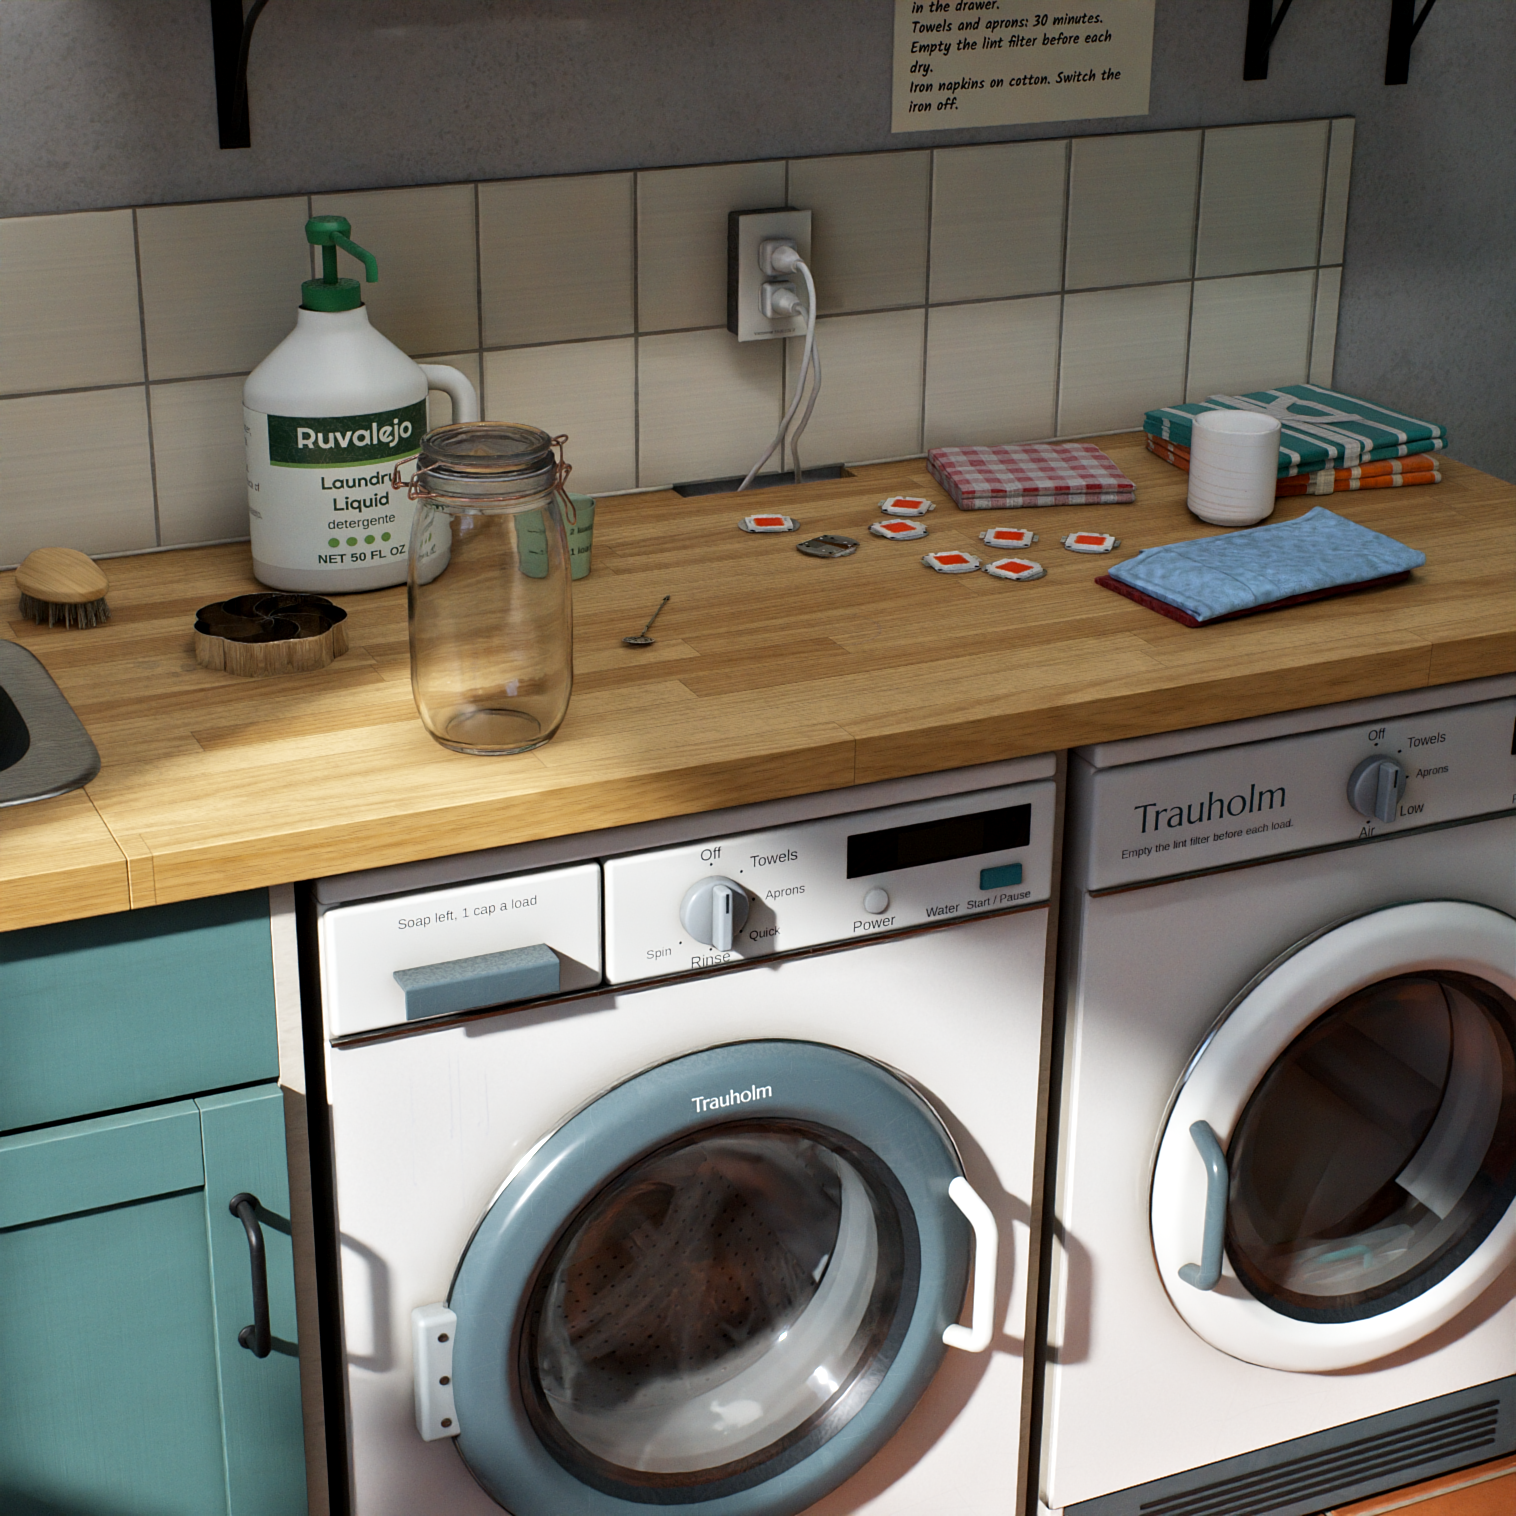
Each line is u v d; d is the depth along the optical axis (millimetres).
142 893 1873
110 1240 1976
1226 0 2726
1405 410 2994
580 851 2044
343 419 2292
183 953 1935
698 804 2033
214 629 2202
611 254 2538
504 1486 2170
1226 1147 2368
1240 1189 2822
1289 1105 2877
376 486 2325
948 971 2228
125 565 2420
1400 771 2332
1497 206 2951
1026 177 2691
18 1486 2014
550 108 2475
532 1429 2166
